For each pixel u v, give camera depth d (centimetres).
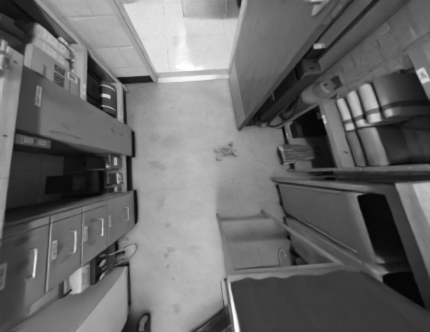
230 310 85.5
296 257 105.6
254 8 71.4
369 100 65.1
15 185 73.3
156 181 124.8
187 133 133.2
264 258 113.9
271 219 99.3
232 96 136.8
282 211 120.7
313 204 76.7
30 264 44.4
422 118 66.7
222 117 136.4
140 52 107.4
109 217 81.2
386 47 75.6
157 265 112.6
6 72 42.8
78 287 78.1
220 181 125.1
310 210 80.0
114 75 130.1
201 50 150.5
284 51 52.5
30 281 43.9
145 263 112.8
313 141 117.8
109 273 100.2
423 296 40.2
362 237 52.1
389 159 64.6
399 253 52.3
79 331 64.8
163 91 141.3
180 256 113.9
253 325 31.5
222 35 154.2
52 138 57.2
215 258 113.8
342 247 65.6
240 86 108.9
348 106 76.1
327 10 34.6
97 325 74.2
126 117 135.9
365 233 51.0
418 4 63.5
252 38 77.9
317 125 120.1
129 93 140.7
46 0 73.4
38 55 63.1
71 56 87.7
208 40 152.9
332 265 50.0
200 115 136.7
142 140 131.7
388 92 58.7
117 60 113.9
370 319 31.5
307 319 32.2
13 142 42.4
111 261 101.0
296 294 38.9
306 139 118.1
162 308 107.3
